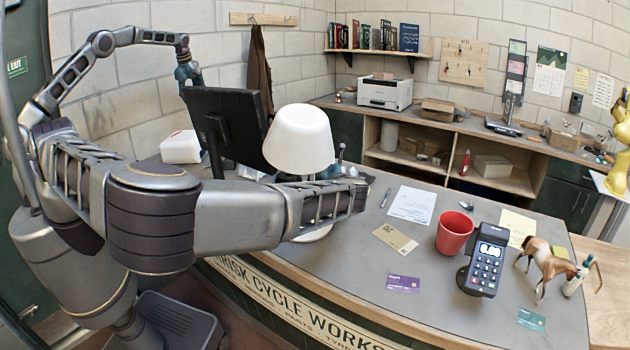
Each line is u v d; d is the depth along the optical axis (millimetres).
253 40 1602
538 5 1376
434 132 2380
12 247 597
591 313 327
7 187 590
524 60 1637
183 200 218
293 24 1992
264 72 1696
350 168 779
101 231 212
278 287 794
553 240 609
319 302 700
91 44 610
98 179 211
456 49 1960
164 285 1471
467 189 2268
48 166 273
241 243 280
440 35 2009
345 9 2413
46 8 568
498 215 773
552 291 442
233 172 1106
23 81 602
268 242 305
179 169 250
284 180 994
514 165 1997
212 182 295
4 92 277
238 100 741
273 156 618
